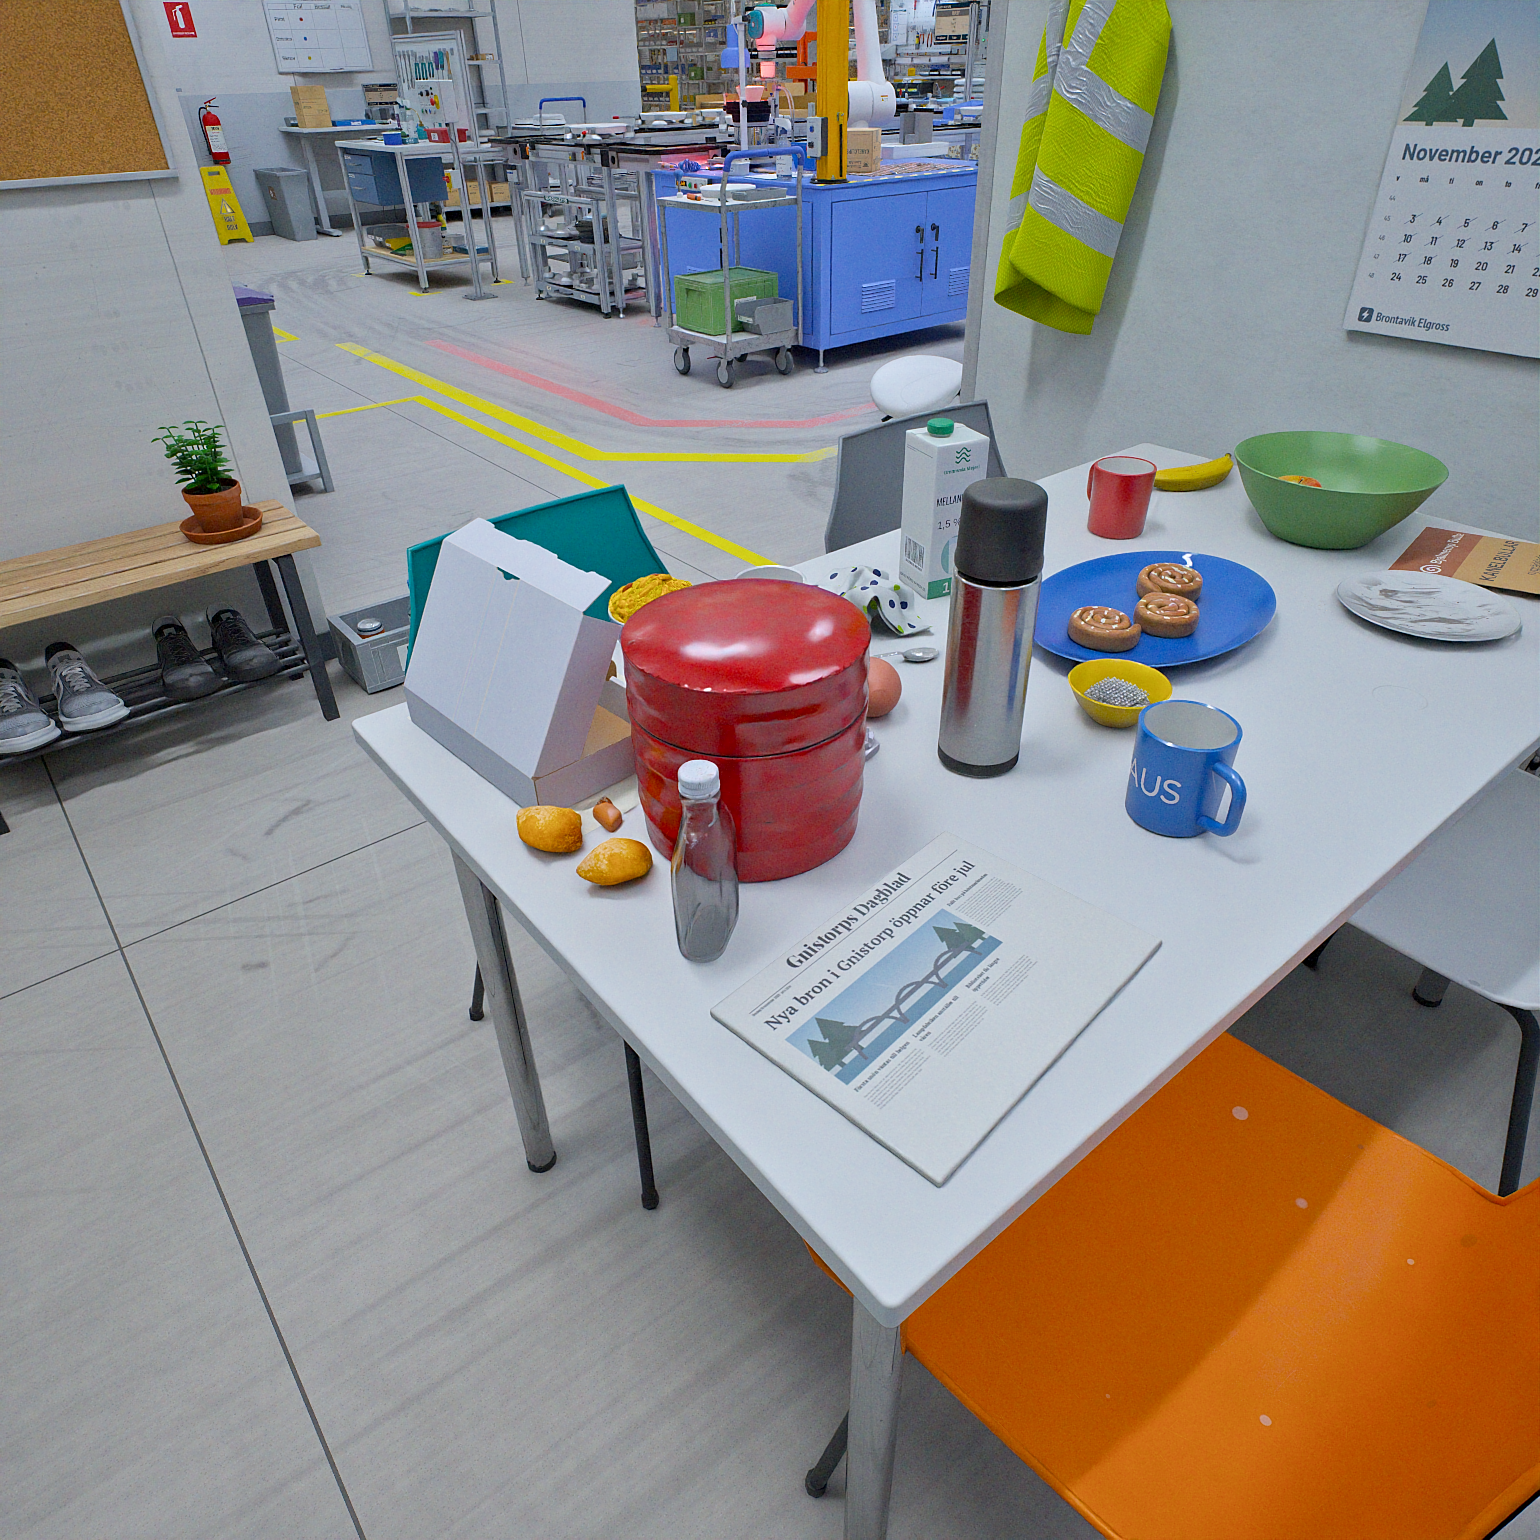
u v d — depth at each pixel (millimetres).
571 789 936
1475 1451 658
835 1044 702
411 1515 1117
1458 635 1167
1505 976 1107
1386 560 1361
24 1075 1623
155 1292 1328
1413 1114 1511
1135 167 1658
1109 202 1682
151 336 2206
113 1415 1207
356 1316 1297
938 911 809
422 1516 1116
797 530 3441
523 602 923
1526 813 1347
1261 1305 840
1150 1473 728
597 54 11243
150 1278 1344
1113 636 1138
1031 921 798
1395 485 1431
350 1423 1195
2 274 2012
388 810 2184
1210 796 864
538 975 1778
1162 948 781
